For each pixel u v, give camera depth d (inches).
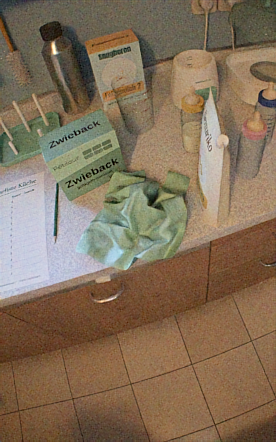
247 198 25.65
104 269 22.53
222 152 16.76
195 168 27.59
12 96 31.37
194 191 26.18
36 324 32.36
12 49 26.13
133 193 22.38
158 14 30.44
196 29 33.65
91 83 34.13
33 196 26.31
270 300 54.95
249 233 31.31
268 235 34.03
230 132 30.10
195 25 33.14
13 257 22.86
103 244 23.13
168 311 46.56
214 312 54.11
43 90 32.66
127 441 41.11
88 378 47.20
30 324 31.78
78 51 30.58
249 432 41.71
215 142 16.81
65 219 24.89
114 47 26.97
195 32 33.96
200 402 45.05
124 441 41.09
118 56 27.97
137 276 30.05
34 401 44.12
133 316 42.24
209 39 35.42
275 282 56.90
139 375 47.80
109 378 47.36
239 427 42.31
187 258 30.74
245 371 47.84
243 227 25.37
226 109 32.12
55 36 24.66
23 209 25.53
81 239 23.05
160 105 32.76
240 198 25.67
